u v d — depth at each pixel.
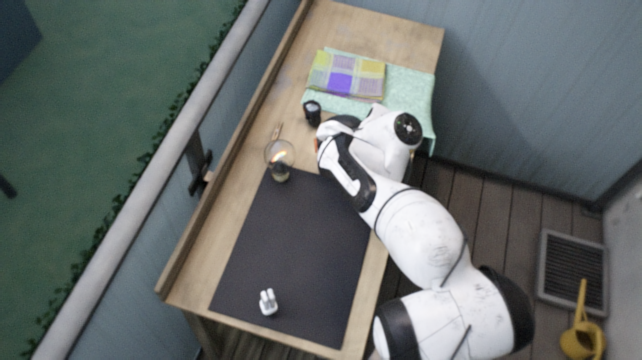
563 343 2.004
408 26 1.730
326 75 1.561
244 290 1.188
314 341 1.133
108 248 0.976
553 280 2.128
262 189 1.341
